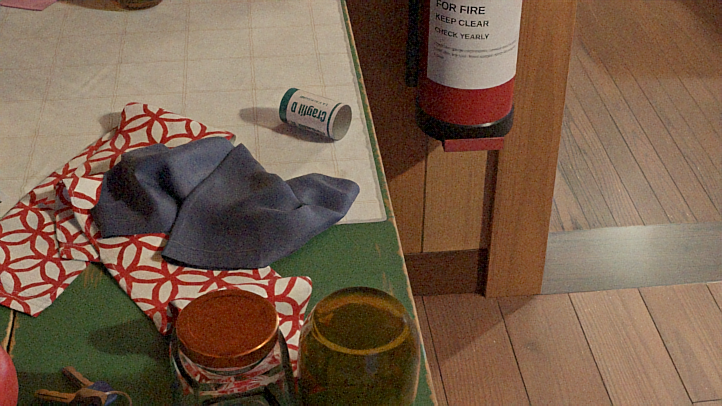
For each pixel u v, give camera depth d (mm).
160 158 907
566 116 2579
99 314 816
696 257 2157
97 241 875
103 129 1023
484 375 1878
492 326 1979
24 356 777
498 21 1547
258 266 859
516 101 1802
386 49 1734
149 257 862
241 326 655
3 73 1106
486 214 1951
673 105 2637
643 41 2907
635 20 3008
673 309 2030
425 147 1855
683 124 2567
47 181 948
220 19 1214
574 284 2079
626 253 2161
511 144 1850
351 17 1693
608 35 2927
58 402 738
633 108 2619
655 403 1834
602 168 2405
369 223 918
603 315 2012
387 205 940
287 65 1133
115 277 847
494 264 1997
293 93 1017
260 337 647
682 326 1992
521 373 1884
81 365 772
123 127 1007
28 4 1232
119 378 763
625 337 1965
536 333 1967
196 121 1013
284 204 892
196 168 932
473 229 1966
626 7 3074
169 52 1149
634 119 2578
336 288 849
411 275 2008
